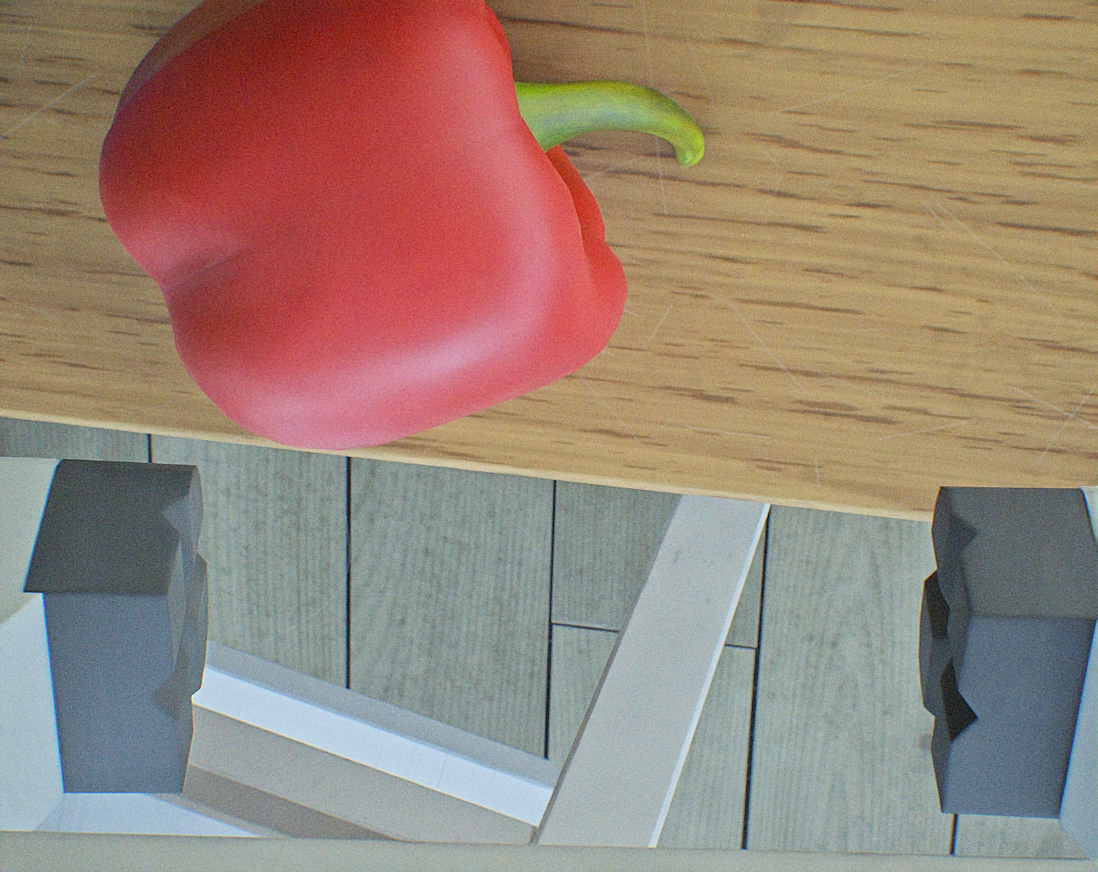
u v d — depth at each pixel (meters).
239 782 0.591
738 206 0.460
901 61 0.445
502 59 0.398
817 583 1.365
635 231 0.465
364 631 1.431
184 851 0.142
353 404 0.405
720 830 1.431
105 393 0.499
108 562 0.176
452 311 0.395
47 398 0.502
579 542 1.384
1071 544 0.180
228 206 0.395
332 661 1.442
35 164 0.484
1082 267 0.451
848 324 0.464
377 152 0.389
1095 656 0.175
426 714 1.442
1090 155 0.444
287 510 1.413
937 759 0.186
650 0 0.450
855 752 1.397
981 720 0.179
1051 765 0.181
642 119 0.433
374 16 0.391
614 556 1.383
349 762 0.613
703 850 0.144
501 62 0.397
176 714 0.181
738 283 0.465
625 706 0.667
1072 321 0.455
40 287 0.494
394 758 1.301
